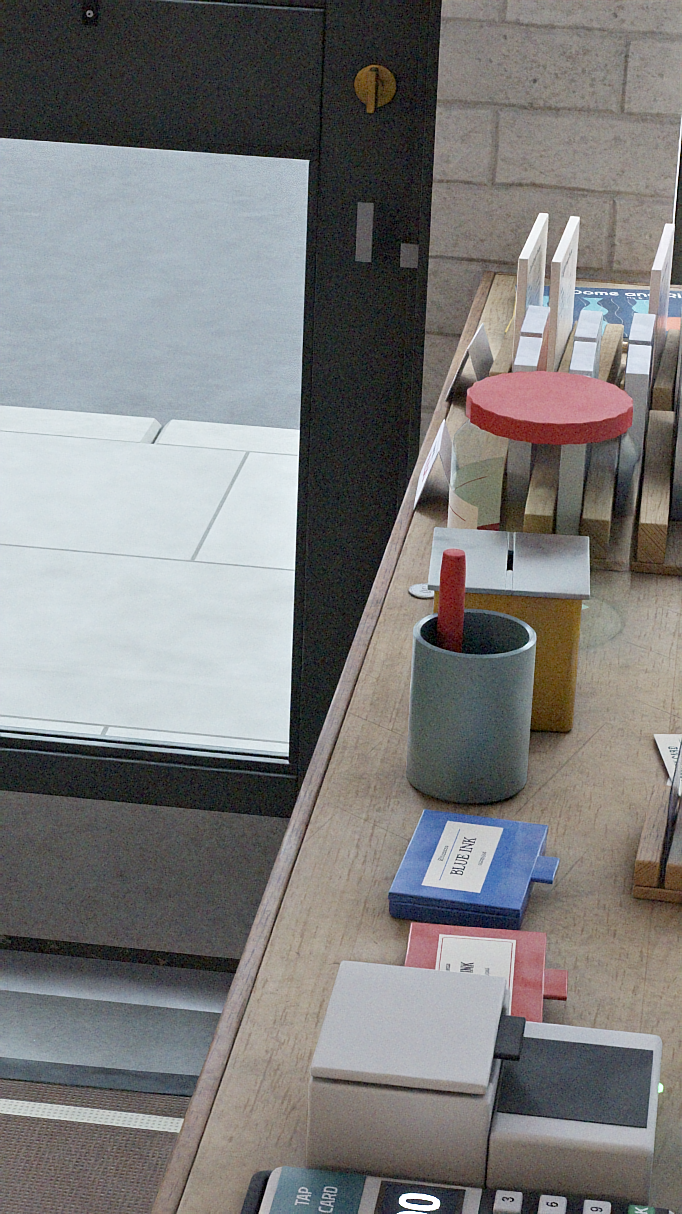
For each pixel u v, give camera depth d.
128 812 3.278
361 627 1.985
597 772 1.793
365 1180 1.334
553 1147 1.337
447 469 2.191
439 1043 1.364
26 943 3.362
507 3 2.716
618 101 2.735
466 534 1.885
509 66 2.738
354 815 1.728
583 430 1.907
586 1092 1.372
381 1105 1.341
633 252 2.787
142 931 3.333
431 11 2.839
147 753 3.257
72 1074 3.143
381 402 3.058
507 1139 1.339
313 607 3.155
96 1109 3.078
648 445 2.228
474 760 1.732
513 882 1.624
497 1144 1.340
